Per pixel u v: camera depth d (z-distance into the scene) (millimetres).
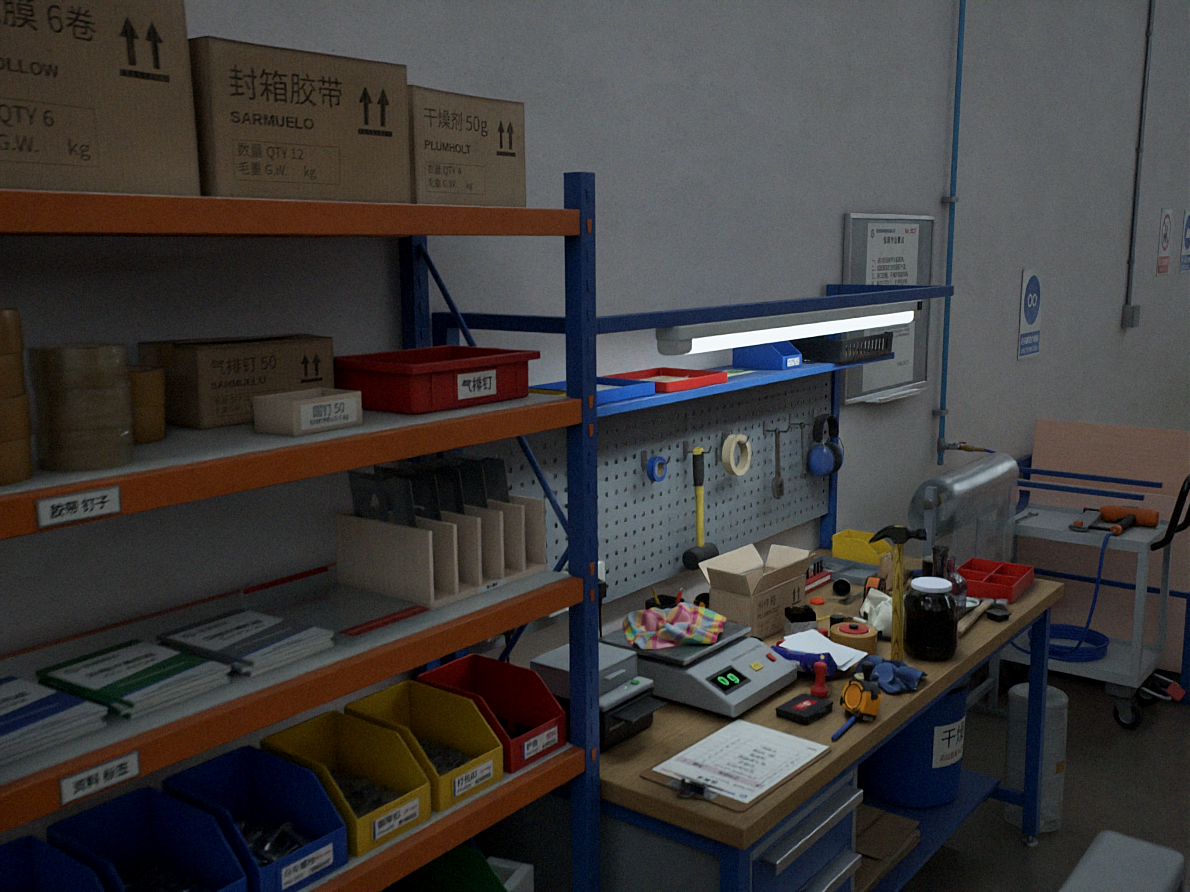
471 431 1788
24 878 1571
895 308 3072
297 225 1496
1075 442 5204
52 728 1381
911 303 3151
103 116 1362
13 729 1380
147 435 1569
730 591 2886
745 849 2037
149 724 1439
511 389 1969
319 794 1737
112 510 1330
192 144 1459
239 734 1502
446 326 2284
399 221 1632
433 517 1932
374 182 1670
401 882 2271
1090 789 3840
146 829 1708
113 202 1299
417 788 1826
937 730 3318
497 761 1970
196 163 1466
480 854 2120
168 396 1721
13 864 1557
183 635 1701
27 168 1298
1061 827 3594
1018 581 3222
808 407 3559
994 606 3131
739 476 3268
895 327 4079
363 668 1660
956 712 3339
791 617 2876
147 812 1706
